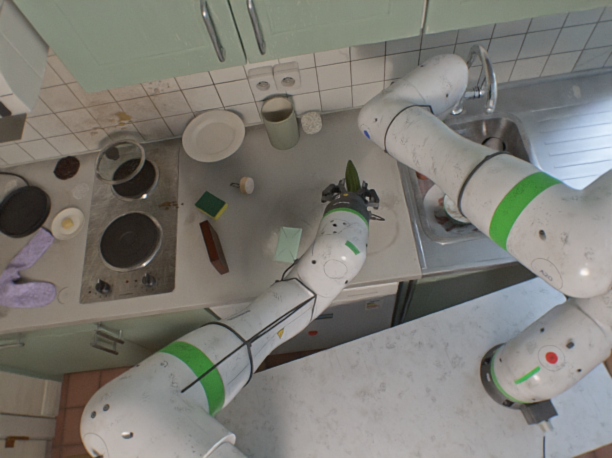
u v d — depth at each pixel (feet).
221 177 4.633
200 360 2.031
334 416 3.554
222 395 2.063
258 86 4.273
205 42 2.580
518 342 2.928
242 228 4.352
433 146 2.441
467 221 4.620
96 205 4.668
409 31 2.658
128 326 4.730
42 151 4.926
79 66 2.641
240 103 4.578
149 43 2.550
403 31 2.654
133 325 4.714
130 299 4.183
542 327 2.923
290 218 4.332
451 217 4.482
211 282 4.154
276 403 3.650
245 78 4.278
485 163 2.177
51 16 2.326
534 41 4.199
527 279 4.639
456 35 4.053
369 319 5.229
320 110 4.795
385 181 4.374
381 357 3.700
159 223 4.472
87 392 6.841
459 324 3.733
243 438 3.568
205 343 2.124
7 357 5.464
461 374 3.567
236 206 4.464
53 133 4.684
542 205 1.920
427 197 4.792
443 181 2.375
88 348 5.423
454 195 2.309
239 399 3.699
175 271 4.235
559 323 2.885
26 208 4.720
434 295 4.816
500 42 4.174
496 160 2.163
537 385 2.758
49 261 4.468
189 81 4.239
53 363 5.991
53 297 4.268
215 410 2.046
